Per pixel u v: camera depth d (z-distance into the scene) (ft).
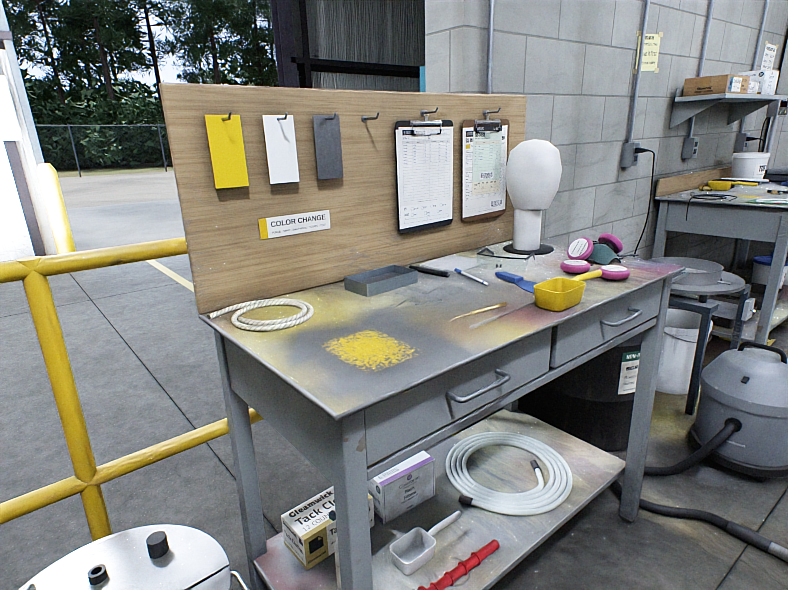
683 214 9.022
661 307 4.786
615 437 6.761
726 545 5.304
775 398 5.790
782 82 11.758
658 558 5.158
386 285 4.221
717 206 8.587
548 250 5.428
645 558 5.160
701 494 6.022
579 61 6.988
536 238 5.434
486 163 5.393
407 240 4.980
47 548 5.536
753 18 10.288
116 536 3.347
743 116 10.470
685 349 7.930
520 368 3.493
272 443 7.225
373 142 4.458
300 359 3.011
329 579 4.235
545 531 4.668
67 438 3.681
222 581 2.977
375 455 2.758
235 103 3.625
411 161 4.724
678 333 7.853
